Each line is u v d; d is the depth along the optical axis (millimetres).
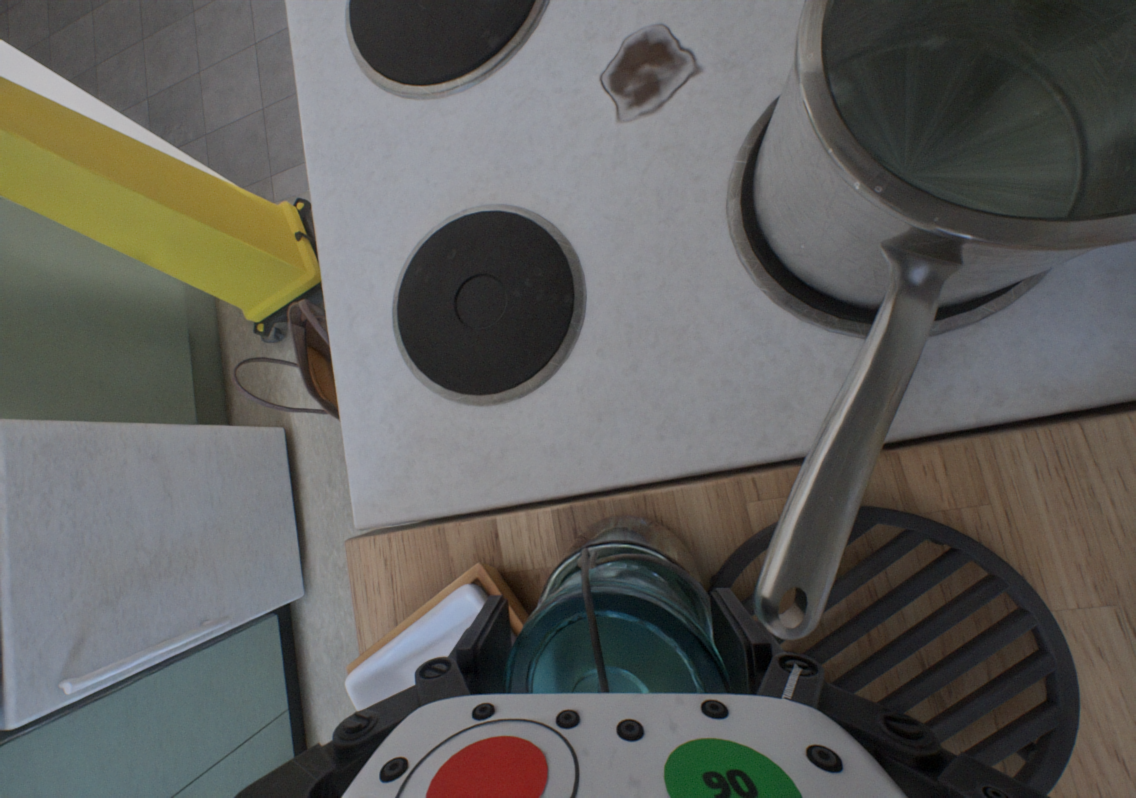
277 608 1325
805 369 248
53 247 1061
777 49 264
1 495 743
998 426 243
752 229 253
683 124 275
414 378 310
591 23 295
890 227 164
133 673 868
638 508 258
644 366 270
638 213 278
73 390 1041
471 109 313
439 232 304
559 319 278
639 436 268
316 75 351
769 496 241
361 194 332
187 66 1649
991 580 200
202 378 1424
